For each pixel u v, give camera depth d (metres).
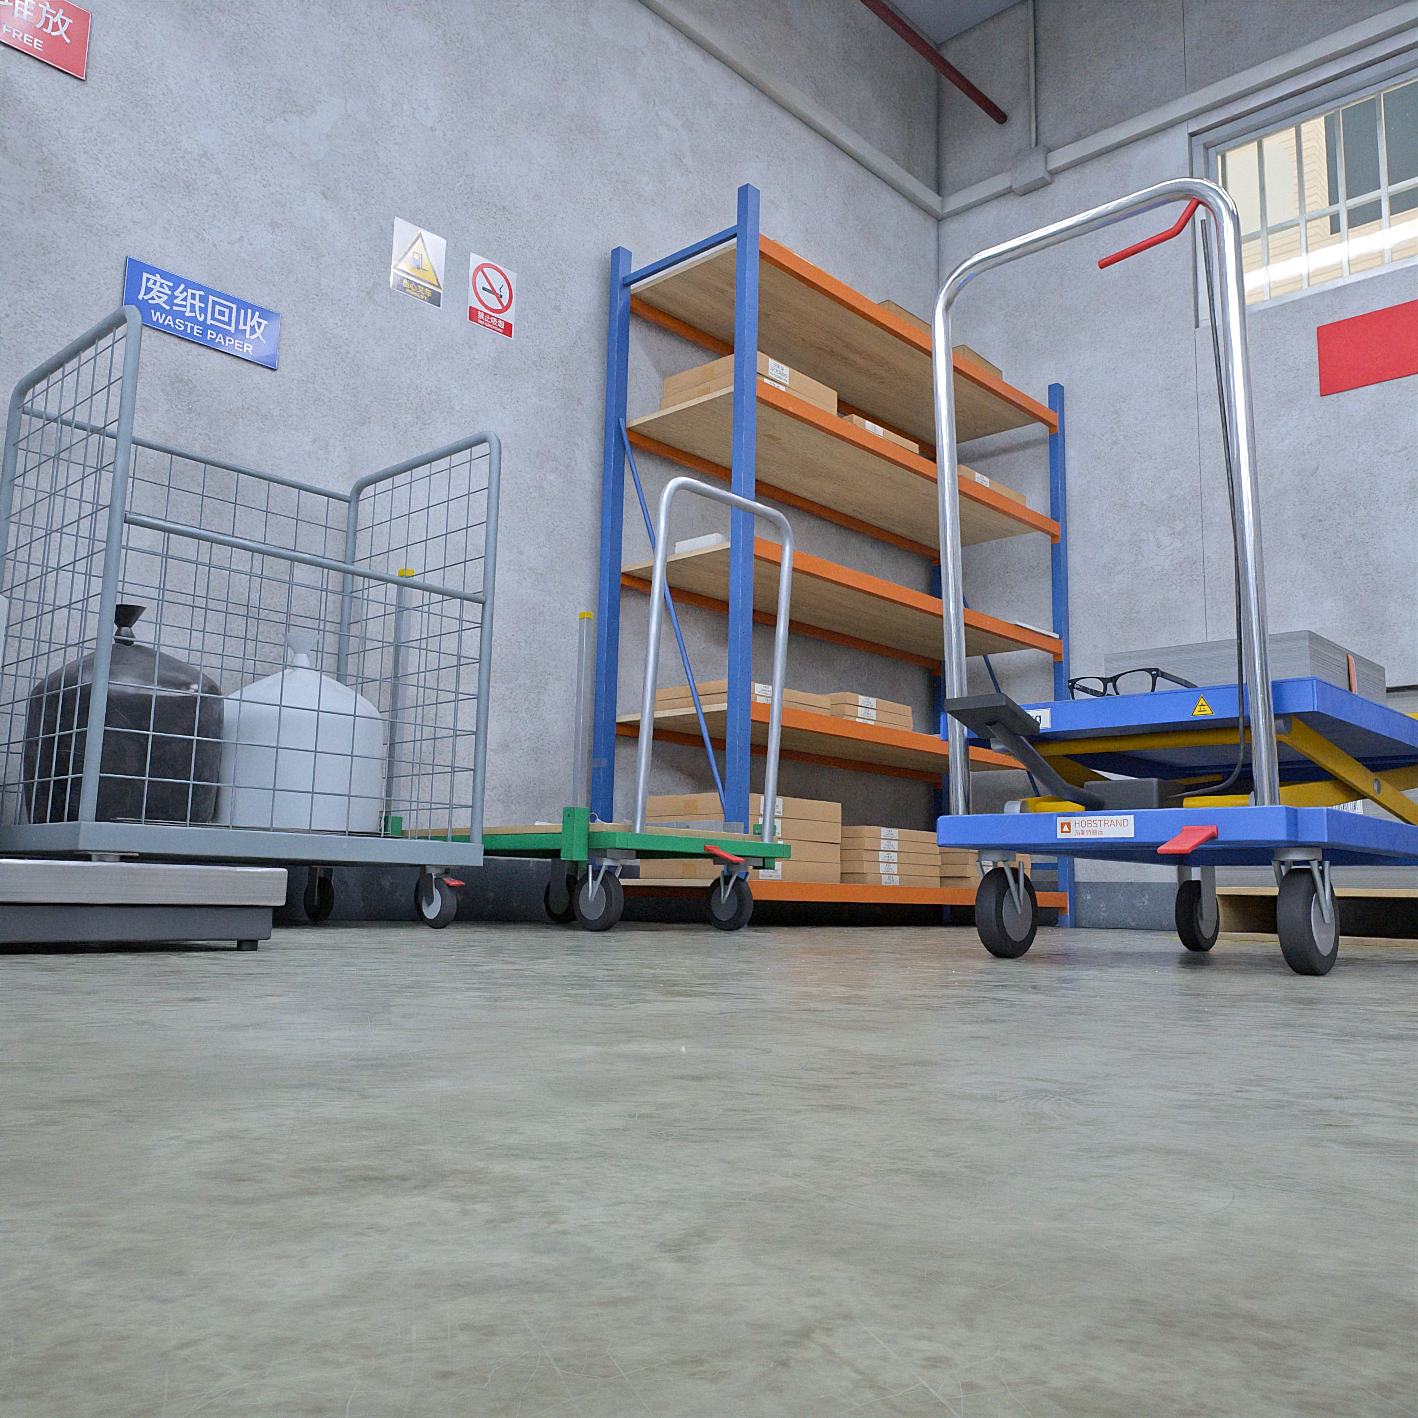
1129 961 1.724
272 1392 0.183
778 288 3.728
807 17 4.713
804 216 4.586
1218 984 1.242
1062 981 1.227
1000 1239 0.275
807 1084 0.500
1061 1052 0.630
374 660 3.099
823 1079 0.515
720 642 4.041
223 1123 0.389
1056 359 4.813
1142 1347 0.210
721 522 4.098
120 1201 0.291
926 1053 0.612
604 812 3.522
